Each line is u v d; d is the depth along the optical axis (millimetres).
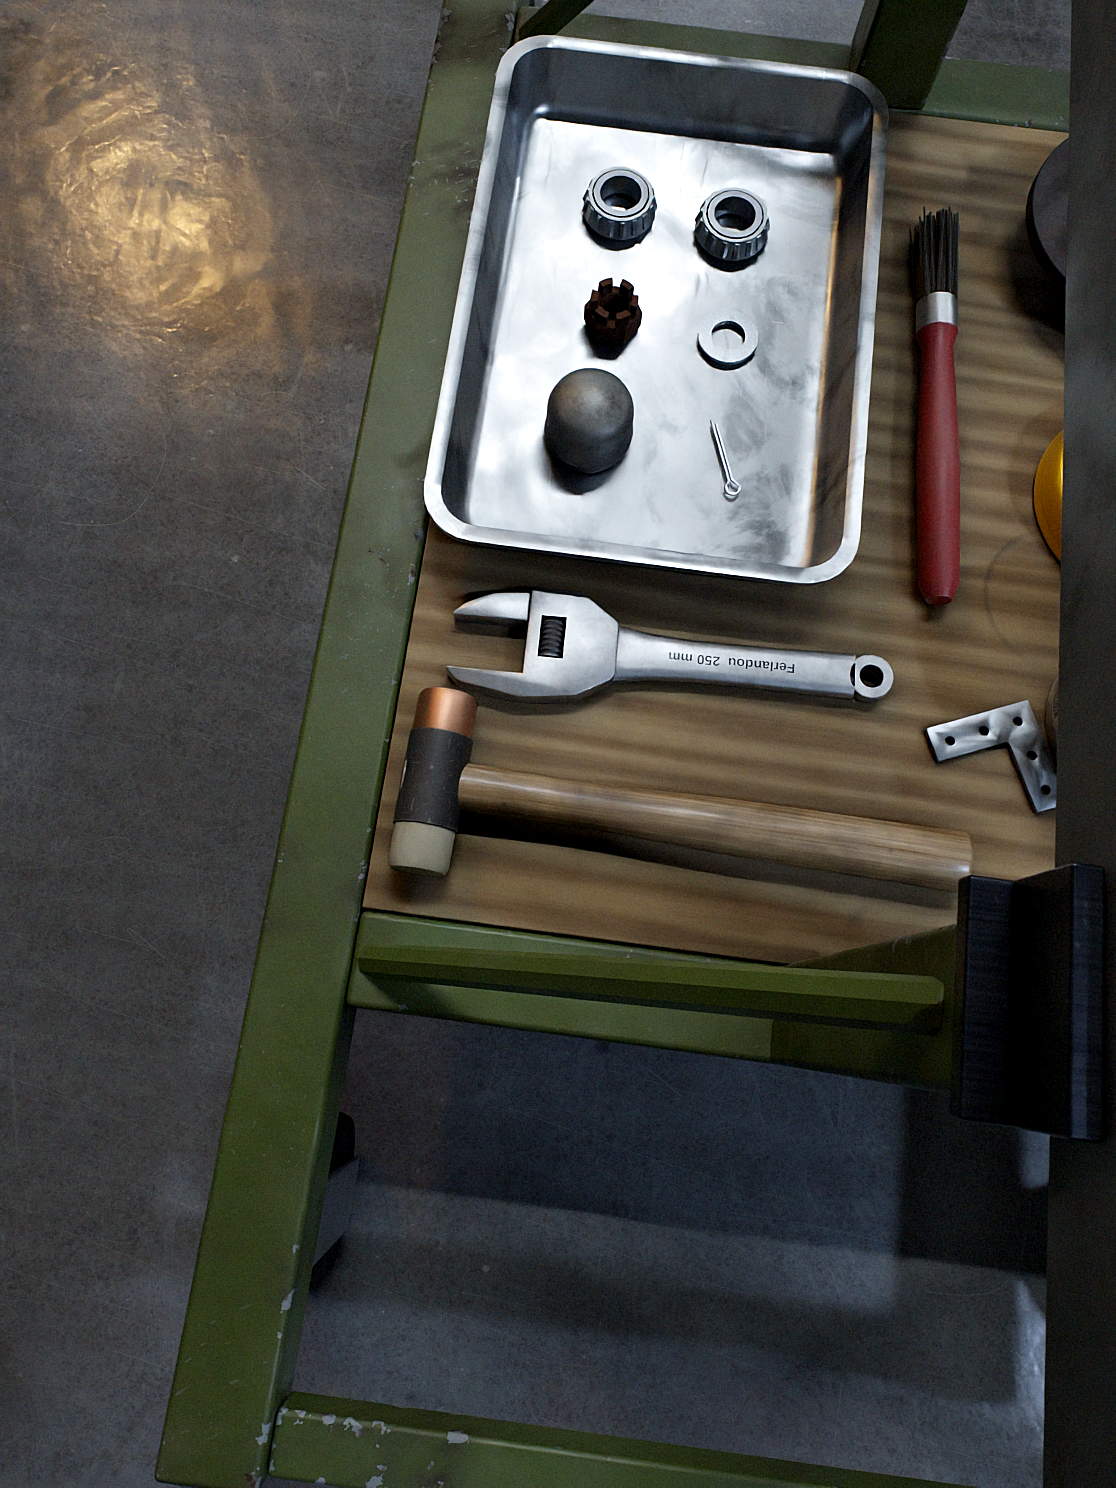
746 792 587
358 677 599
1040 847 582
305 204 907
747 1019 558
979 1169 731
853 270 636
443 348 650
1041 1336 707
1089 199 305
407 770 559
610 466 627
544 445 634
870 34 650
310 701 595
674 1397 695
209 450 851
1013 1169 731
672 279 663
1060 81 705
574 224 671
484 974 482
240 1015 747
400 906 569
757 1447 689
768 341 653
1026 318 661
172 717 798
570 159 683
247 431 855
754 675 591
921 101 689
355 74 940
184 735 795
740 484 630
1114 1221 224
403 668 607
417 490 627
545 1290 709
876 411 644
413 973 524
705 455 634
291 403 862
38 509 836
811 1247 718
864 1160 731
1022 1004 260
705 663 592
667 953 567
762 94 666
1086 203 307
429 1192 722
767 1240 718
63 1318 700
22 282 884
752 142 688
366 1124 732
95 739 793
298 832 578
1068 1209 243
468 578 614
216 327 877
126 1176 721
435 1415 539
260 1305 522
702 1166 729
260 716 799
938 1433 692
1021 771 588
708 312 657
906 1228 721
